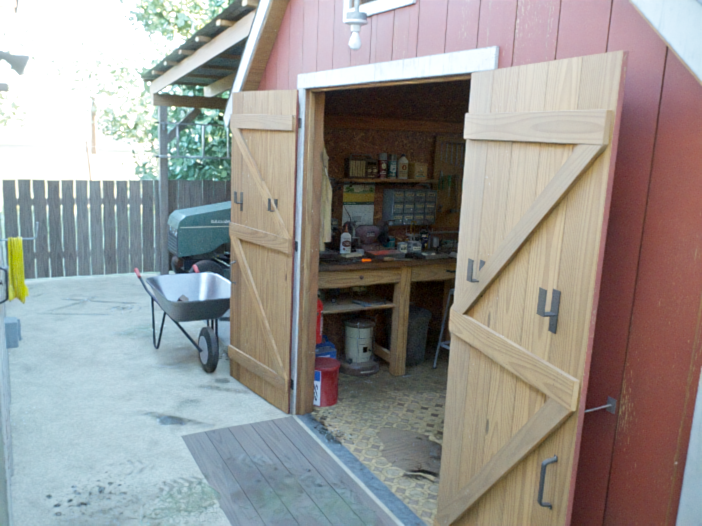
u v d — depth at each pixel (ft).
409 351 16.868
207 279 18.017
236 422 13.245
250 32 13.789
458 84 16.545
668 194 5.723
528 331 6.708
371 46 10.130
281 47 13.336
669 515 5.881
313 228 13.041
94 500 10.279
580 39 6.496
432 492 10.971
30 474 10.941
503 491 7.230
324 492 10.785
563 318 6.146
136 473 11.133
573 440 6.034
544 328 6.440
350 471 11.533
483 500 7.662
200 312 15.882
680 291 5.670
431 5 8.682
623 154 6.117
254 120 13.559
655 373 5.935
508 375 7.090
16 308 20.446
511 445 6.944
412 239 16.655
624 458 6.289
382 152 17.035
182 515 9.995
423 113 17.164
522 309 6.807
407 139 17.311
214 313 16.173
